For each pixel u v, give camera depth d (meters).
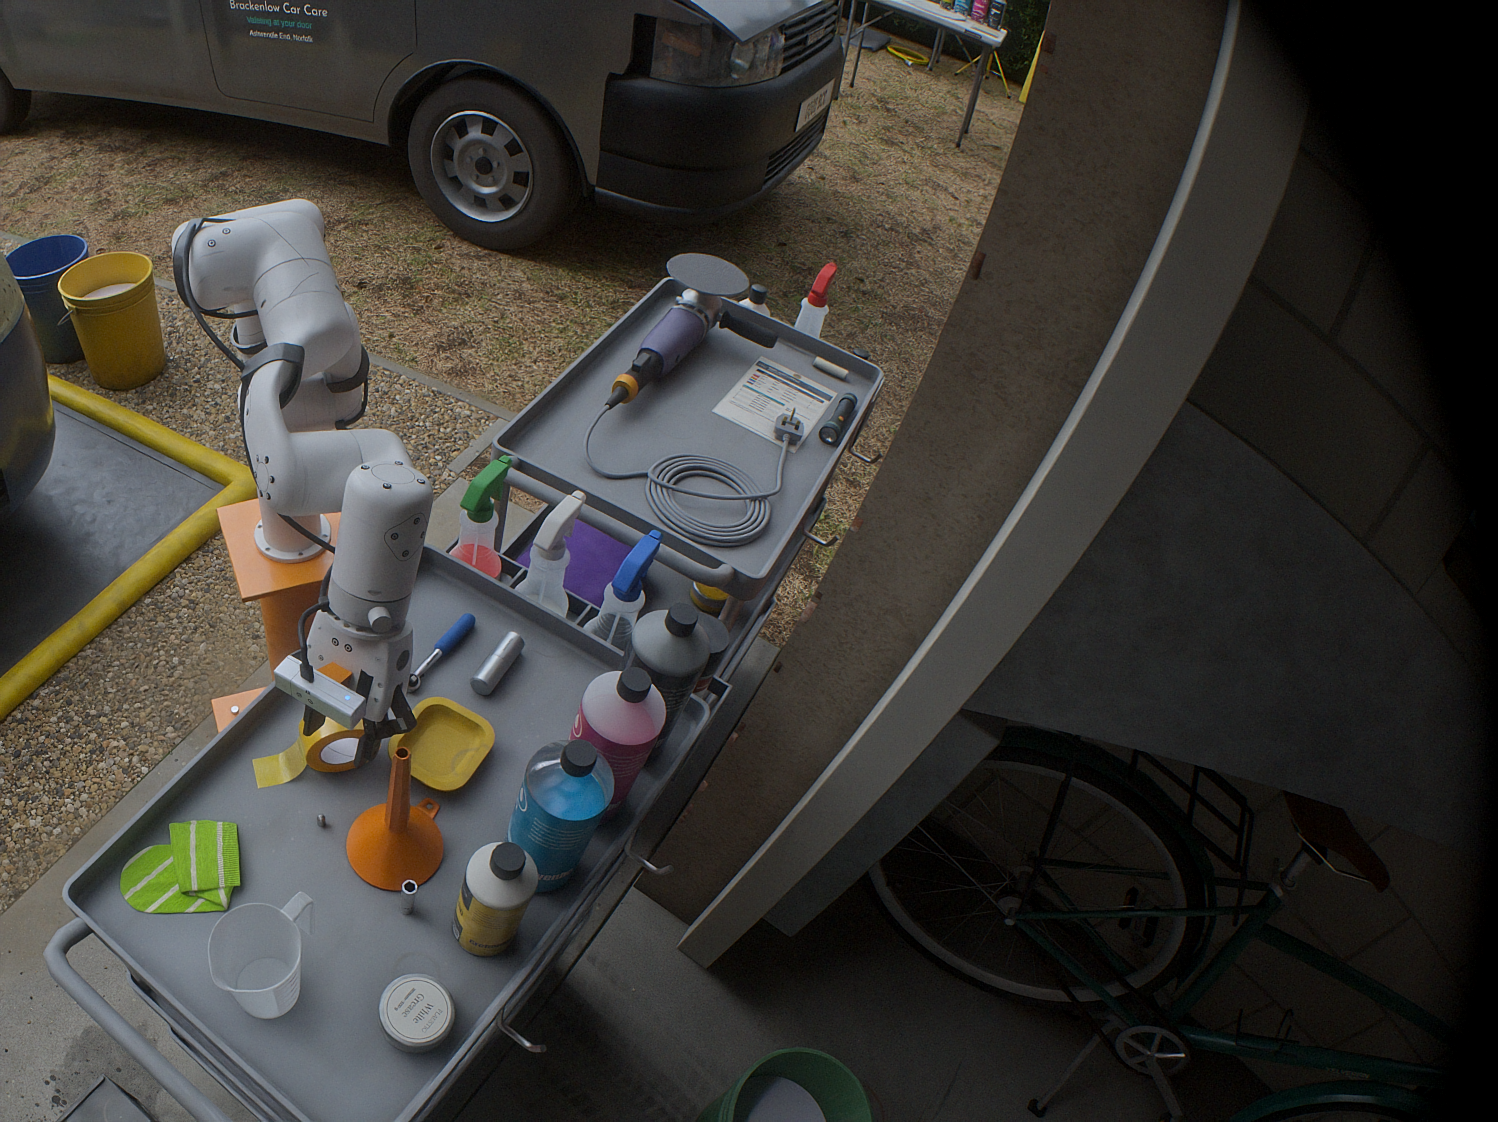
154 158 3.910
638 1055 1.534
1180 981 0.961
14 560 2.481
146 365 2.778
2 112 4.279
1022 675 0.729
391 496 0.683
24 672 2.201
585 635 1.051
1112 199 0.404
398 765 0.820
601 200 2.521
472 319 2.780
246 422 0.773
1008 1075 1.330
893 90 3.785
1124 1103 1.219
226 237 0.782
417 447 2.470
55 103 4.681
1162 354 0.418
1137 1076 1.235
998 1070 1.341
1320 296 0.462
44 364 2.143
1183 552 0.504
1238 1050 0.877
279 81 2.988
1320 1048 0.725
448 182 2.908
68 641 2.240
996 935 1.475
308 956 0.938
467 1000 0.883
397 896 0.955
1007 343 0.568
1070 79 0.366
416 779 1.005
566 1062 1.555
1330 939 0.849
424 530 0.716
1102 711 0.665
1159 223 0.381
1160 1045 1.021
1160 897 1.211
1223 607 0.491
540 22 2.128
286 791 1.046
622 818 0.954
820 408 1.246
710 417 1.267
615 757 0.827
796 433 1.191
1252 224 0.285
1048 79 0.382
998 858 1.541
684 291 1.349
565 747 0.761
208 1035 0.876
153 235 3.427
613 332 1.370
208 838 1.018
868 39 4.337
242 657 2.174
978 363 0.604
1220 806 1.004
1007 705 0.766
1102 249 0.440
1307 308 0.492
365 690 0.822
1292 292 0.503
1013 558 0.650
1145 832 0.908
